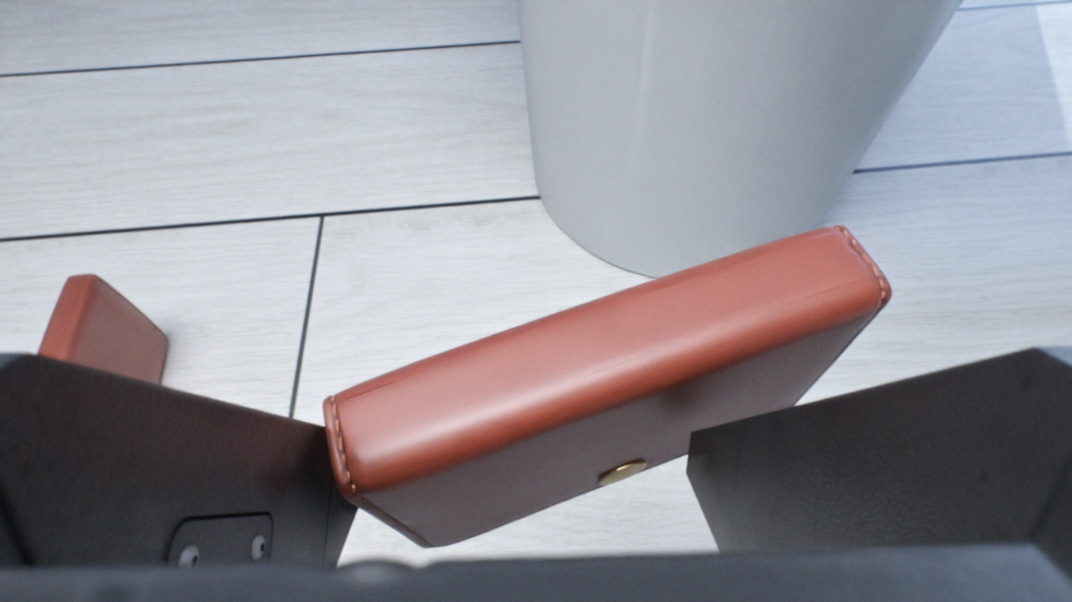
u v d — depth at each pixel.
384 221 0.500
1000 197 0.505
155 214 0.508
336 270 0.471
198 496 0.060
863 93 0.318
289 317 0.447
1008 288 0.452
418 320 0.444
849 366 0.417
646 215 0.401
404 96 0.593
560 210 0.467
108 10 0.688
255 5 0.691
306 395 0.410
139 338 0.392
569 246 0.482
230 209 0.510
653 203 0.389
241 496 0.069
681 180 0.364
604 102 0.342
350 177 0.530
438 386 0.099
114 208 0.512
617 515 0.362
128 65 0.628
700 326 0.102
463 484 0.107
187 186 0.526
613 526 0.359
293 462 0.085
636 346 0.101
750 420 0.095
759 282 0.107
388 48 0.640
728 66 0.292
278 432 0.080
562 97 0.368
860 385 0.409
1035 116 0.562
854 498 0.066
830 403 0.071
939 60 0.613
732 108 0.312
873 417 0.062
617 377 0.099
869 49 0.289
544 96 0.389
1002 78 0.595
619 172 0.379
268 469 0.077
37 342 0.438
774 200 0.379
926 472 0.054
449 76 0.611
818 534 0.074
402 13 0.678
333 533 0.104
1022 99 0.576
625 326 0.103
